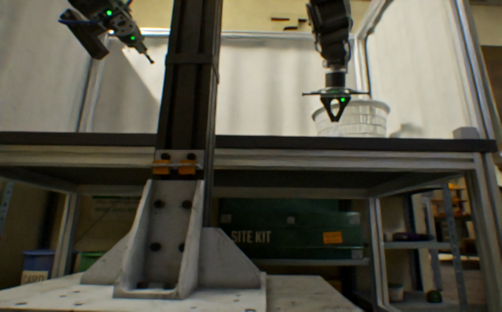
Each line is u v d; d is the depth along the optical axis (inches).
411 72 48.43
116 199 83.81
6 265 68.31
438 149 29.26
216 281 13.02
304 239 60.89
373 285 52.32
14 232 70.64
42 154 28.97
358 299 72.32
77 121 59.76
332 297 12.98
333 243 60.76
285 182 49.73
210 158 15.97
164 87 15.85
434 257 107.16
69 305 9.54
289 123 62.87
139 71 65.38
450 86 38.21
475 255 168.05
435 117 41.09
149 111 62.64
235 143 28.93
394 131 52.88
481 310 78.46
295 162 28.93
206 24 17.38
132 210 83.03
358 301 77.21
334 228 61.63
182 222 13.57
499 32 103.30
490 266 27.01
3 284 67.47
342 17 26.80
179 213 13.69
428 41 43.32
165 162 13.84
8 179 38.87
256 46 68.07
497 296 26.11
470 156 29.55
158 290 11.08
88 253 65.87
